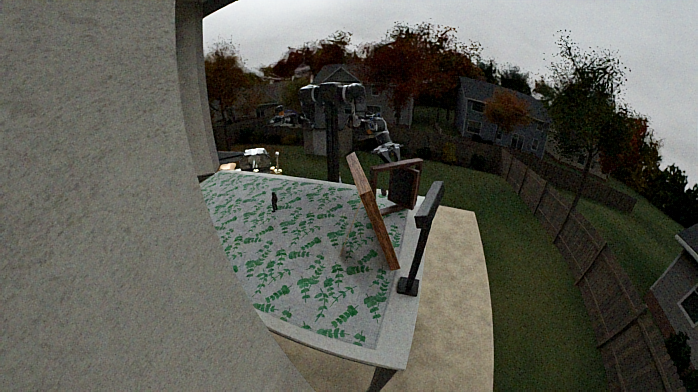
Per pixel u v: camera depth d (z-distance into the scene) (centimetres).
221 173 135.0
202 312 21.3
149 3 6.8
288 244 78.8
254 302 57.6
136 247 12.9
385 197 104.7
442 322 119.9
